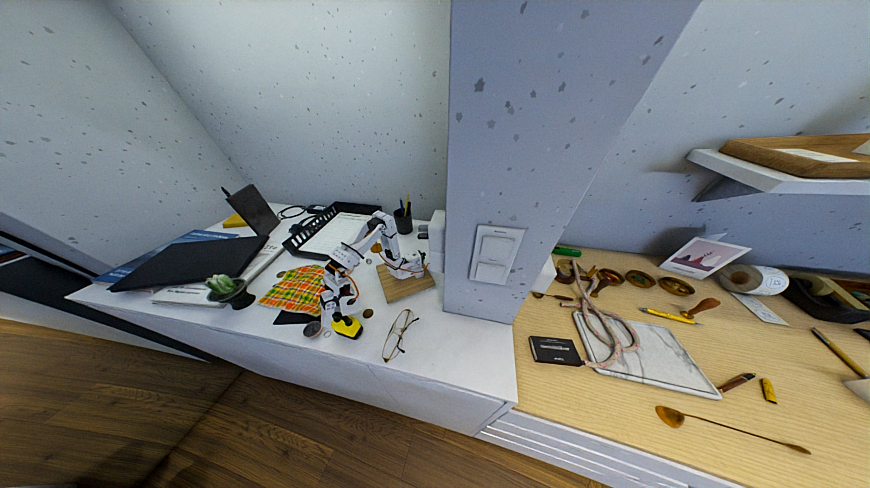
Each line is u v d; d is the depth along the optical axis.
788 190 0.414
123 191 0.722
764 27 0.435
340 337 0.528
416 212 0.921
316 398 1.233
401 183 0.836
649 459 0.446
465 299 0.513
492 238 0.337
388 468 1.016
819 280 0.617
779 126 0.517
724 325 0.588
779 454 0.409
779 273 0.607
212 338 0.697
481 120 0.241
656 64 0.187
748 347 0.546
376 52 0.575
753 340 0.559
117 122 0.700
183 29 0.660
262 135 0.838
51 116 0.614
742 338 0.562
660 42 0.180
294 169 0.916
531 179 0.274
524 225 0.325
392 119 0.679
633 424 0.431
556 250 0.804
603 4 0.173
